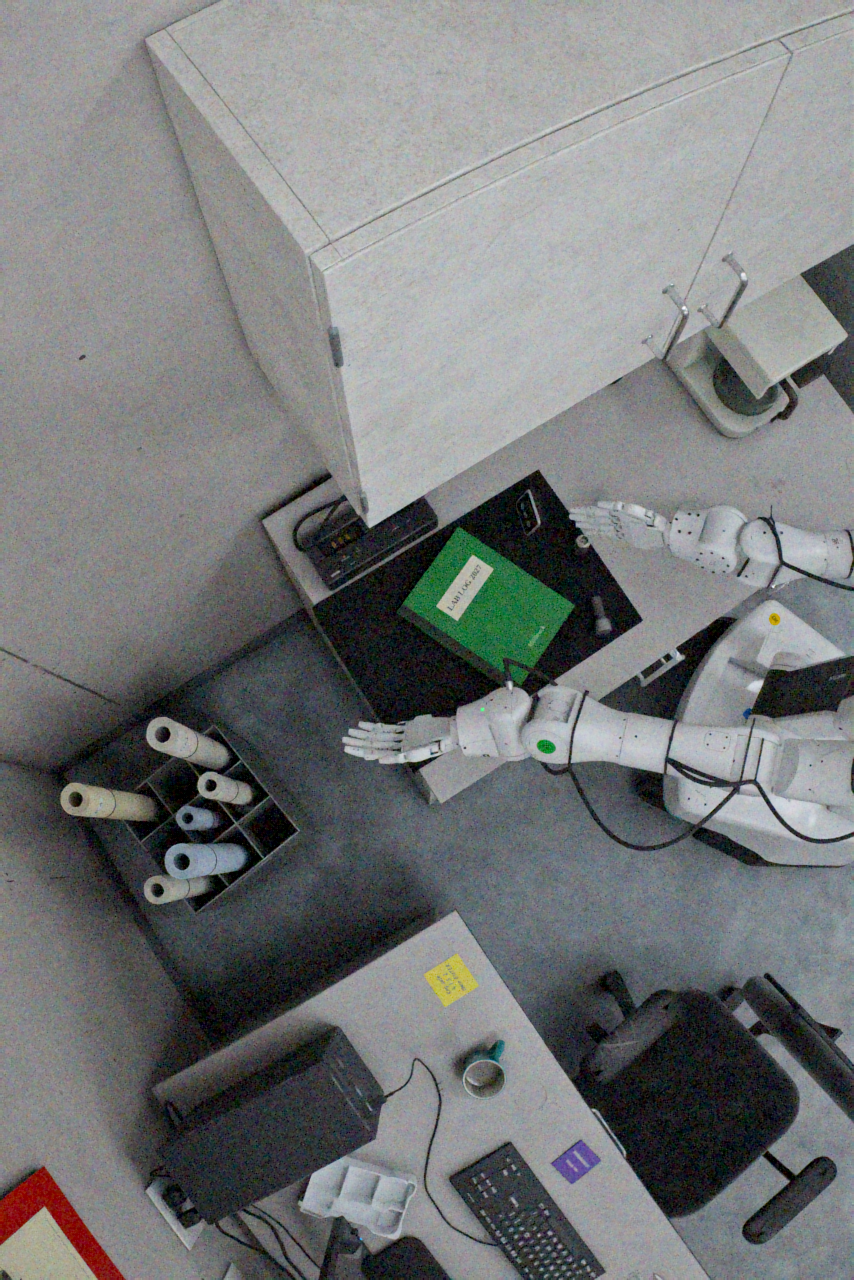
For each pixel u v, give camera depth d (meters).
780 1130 2.037
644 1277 1.731
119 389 1.245
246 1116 1.511
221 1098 1.715
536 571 1.862
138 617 2.012
